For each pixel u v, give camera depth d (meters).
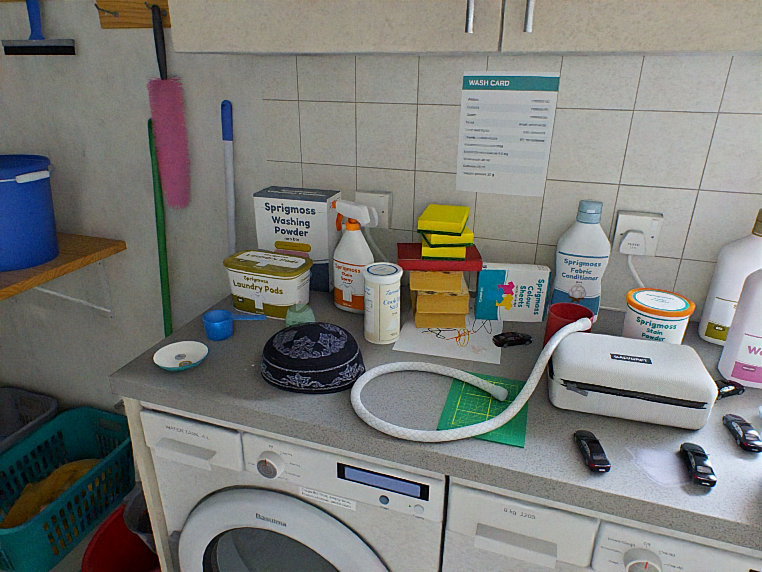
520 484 0.733
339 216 1.135
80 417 1.938
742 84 0.974
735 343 0.912
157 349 1.030
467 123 1.159
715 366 0.983
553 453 0.760
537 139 1.124
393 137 1.227
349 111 1.238
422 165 1.229
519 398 0.831
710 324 1.054
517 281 1.113
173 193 1.397
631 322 0.958
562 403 0.841
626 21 0.739
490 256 1.258
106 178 1.565
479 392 0.895
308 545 0.921
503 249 1.241
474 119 1.151
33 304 1.895
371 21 0.851
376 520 0.906
